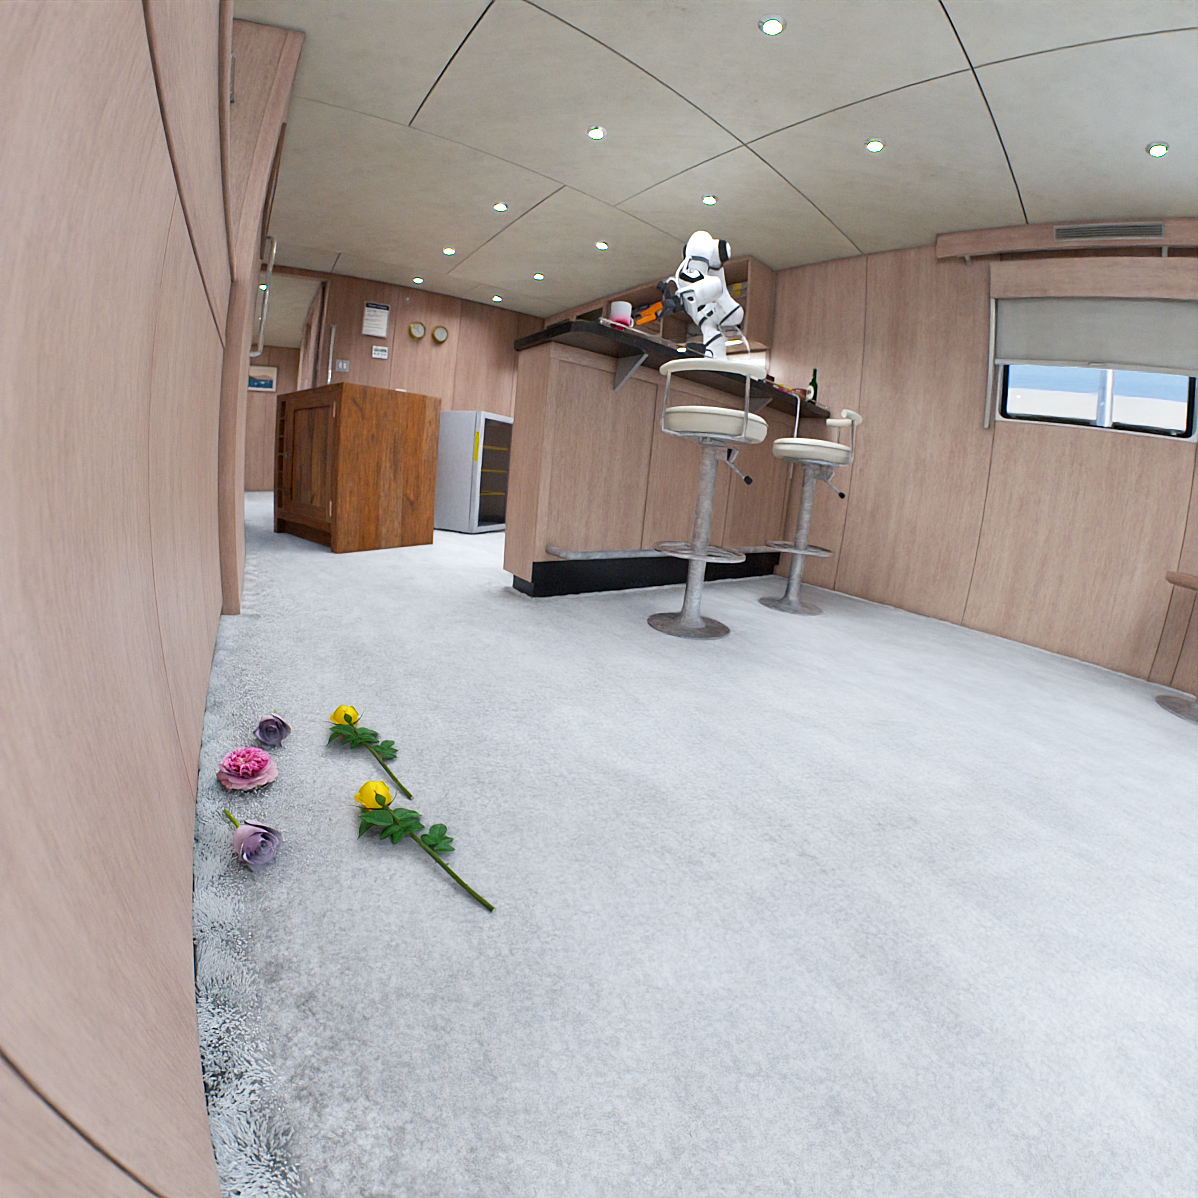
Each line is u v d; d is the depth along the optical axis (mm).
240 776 621
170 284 422
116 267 245
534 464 1780
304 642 1219
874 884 555
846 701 1167
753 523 2618
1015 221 1475
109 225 213
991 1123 220
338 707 847
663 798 757
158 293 378
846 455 1867
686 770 842
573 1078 315
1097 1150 155
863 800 752
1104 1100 194
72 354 200
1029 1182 157
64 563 209
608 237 2552
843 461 1879
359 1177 203
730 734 981
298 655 1133
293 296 3596
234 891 444
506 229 2519
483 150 1728
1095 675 1400
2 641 135
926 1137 227
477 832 638
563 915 510
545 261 2975
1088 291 1345
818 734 992
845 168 1532
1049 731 978
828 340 2476
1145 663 1331
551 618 1676
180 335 526
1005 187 1295
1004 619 1847
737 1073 319
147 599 410
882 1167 212
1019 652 1664
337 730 782
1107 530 1460
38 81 86
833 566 2579
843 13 808
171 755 432
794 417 2660
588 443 1857
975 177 1313
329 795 659
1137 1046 228
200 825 519
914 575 2207
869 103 1134
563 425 1773
